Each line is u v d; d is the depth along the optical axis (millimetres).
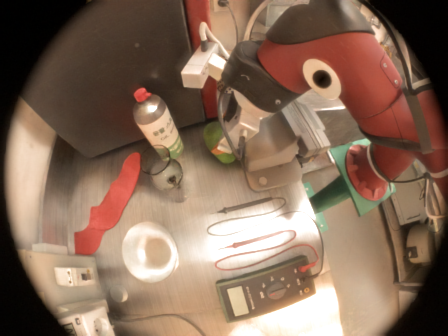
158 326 257
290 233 335
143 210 362
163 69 265
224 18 478
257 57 169
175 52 240
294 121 291
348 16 74
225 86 220
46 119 226
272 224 345
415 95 75
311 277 254
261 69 166
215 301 285
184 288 296
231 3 394
